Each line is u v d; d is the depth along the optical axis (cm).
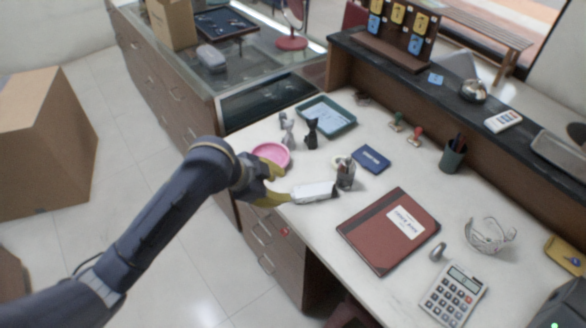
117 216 168.8
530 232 82.6
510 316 66.8
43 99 142.4
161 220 52.1
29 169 143.4
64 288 38.7
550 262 76.2
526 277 73.4
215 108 100.8
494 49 332.7
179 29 110.8
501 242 72.2
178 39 113.1
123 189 181.8
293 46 116.3
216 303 140.5
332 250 78.4
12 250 149.9
